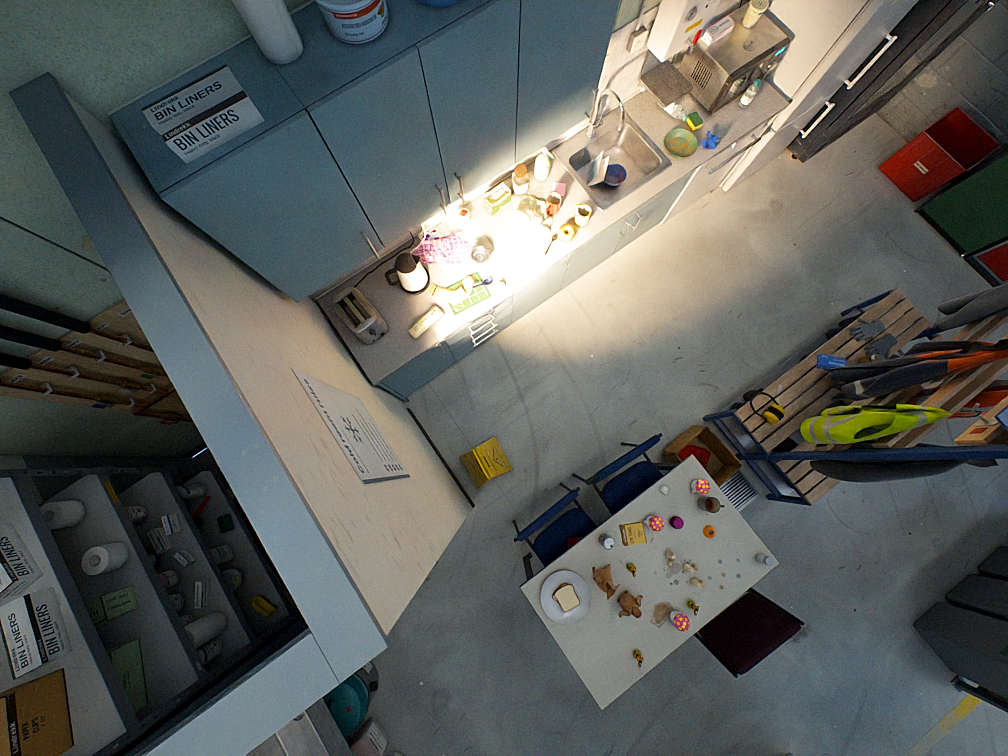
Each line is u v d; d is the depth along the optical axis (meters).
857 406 2.018
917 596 2.859
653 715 2.738
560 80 1.608
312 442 1.046
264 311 1.384
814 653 2.798
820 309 3.273
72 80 1.032
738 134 2.550
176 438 2.741
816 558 2.915
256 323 1.234
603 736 2.719
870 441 2.181
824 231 3.404
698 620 2.175
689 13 2.016
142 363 1.962
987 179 2.929
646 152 2.580
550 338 3.254
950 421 3.090
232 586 2.360
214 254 1.289
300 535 0.777
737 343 3.227
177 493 2.212
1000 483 2.999
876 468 1.985
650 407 3.138
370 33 1.136
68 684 1.398
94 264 1.450
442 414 3.148
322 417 1.226
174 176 1.080
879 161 3.524
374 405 2.058
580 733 2.723
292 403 1.090
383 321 2.255
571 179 2.504
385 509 1.225
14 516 1.508
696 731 2.718
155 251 0.901
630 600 2.070
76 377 1.795
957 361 1.864
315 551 0.771
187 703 1.969
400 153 1.426
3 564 1.391
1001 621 2.481
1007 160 2.794
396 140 1.369
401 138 1.375
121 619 1.740
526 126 1.715
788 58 2.487
